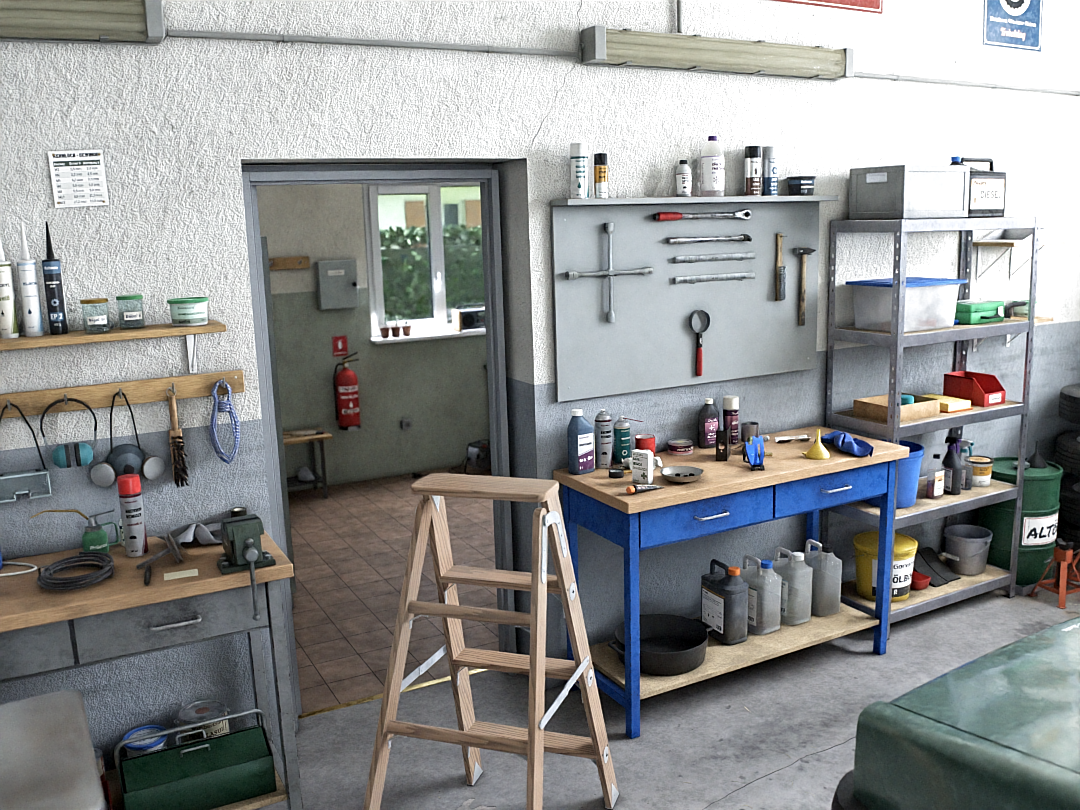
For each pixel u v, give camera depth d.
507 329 3.696
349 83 3.052
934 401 4.119
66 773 1.758
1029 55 4.573
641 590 3.944
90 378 2.825
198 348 2.964
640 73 3.553
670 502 3.265
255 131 2.938
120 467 2.847
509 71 3.305
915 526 4.698
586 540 3.771
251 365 3.051
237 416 3.022
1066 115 4.781
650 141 3.621
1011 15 4.466
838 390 4.300
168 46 2.782
